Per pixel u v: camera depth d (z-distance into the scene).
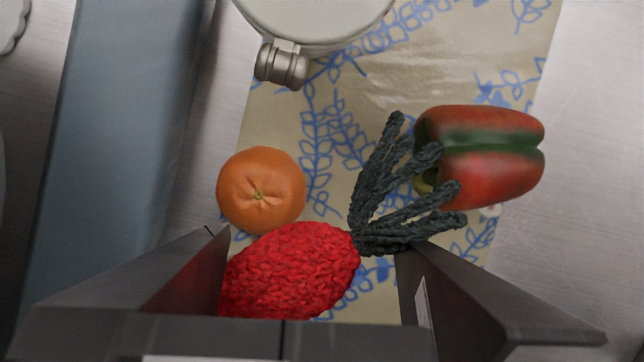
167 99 0.291
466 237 0.359
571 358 0.378
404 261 0.161
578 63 0.351
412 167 0.152
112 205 0.293
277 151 0.309
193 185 0.344
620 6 0.348
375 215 0.353
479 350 0.092
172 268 0.106
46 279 0.296
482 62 0.345
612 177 0.363
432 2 0.339
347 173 0.348
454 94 0.347
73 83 0.283
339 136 0.345
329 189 0.349
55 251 0.294
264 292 0.160
